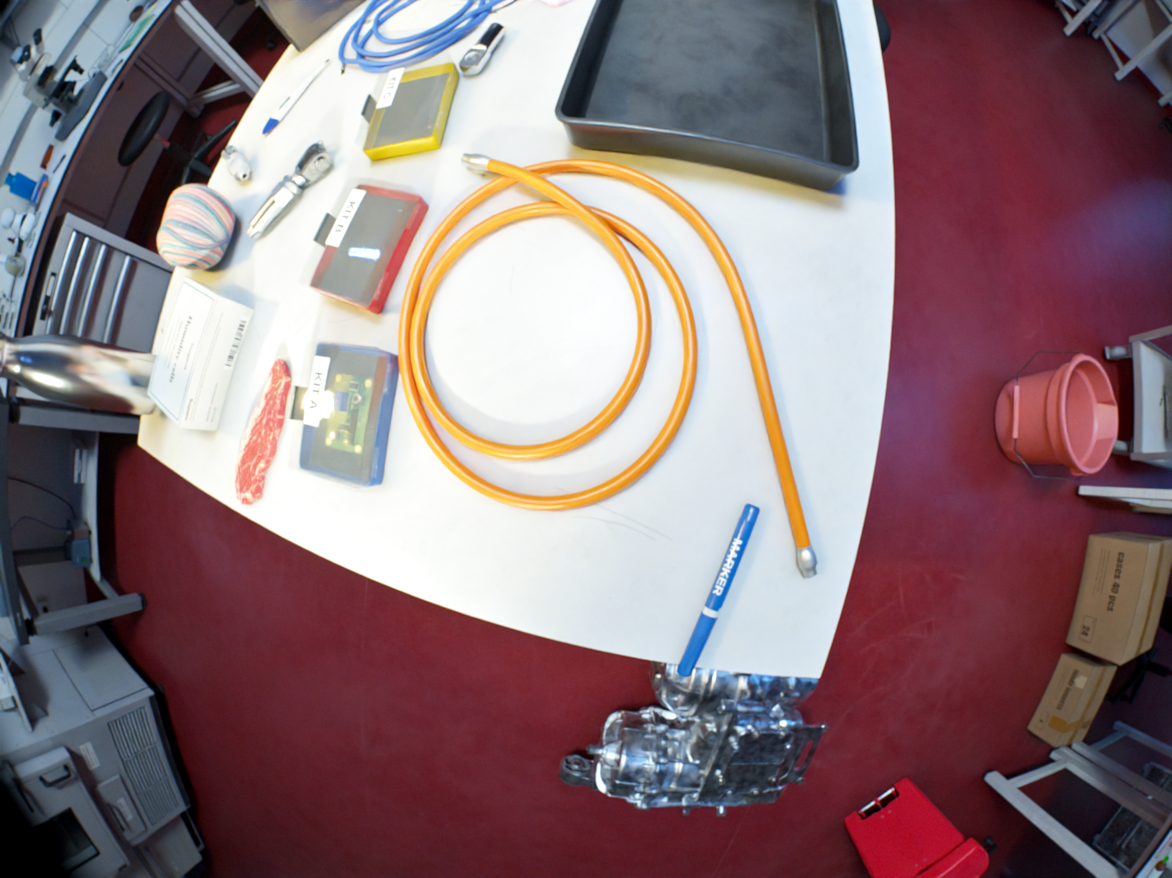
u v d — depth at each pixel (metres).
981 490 1.036
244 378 0.311
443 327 0.315
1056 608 0.986
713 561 0.298
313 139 0.338
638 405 0.309
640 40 0.344
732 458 0.306
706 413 0.309
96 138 0.631
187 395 0.260
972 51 1.235
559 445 0.296
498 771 0.950
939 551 1.019
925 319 1.088
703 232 0.314
